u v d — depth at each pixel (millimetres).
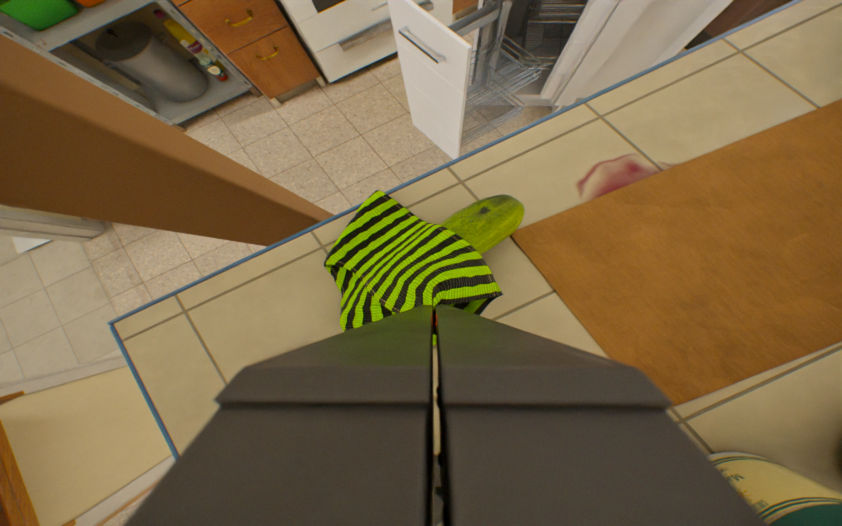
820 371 174
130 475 816
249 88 1289
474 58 955
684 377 179
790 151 198
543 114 1204
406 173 1211
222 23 902
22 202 297
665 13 746
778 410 172
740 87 212
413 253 165
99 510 719
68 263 1281
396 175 1214
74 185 305
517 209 167
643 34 813
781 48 214
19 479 575
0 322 1257
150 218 413
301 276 215
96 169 298
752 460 159
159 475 861
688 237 194
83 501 714
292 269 217
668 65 220
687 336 183
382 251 197
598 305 191
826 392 171
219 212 478
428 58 687
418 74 789
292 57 1111
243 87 1274
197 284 223
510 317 196
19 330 1241
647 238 196
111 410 880
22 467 674
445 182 219
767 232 190
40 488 675
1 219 993
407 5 592
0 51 218
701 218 195
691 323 184
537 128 220
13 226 1044
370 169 1230
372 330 55
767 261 187
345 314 177
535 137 219
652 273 192
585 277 195
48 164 271
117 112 294
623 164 208
